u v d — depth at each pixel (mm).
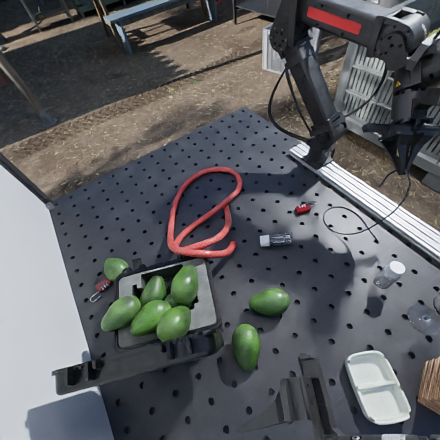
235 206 736
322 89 618
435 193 1667
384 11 435
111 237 728
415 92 447
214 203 752
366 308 533
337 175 729
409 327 502
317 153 721
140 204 788
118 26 3509
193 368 509
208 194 776
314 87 607
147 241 704
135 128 2567
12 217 577
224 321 555
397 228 614
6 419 295
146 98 2903
